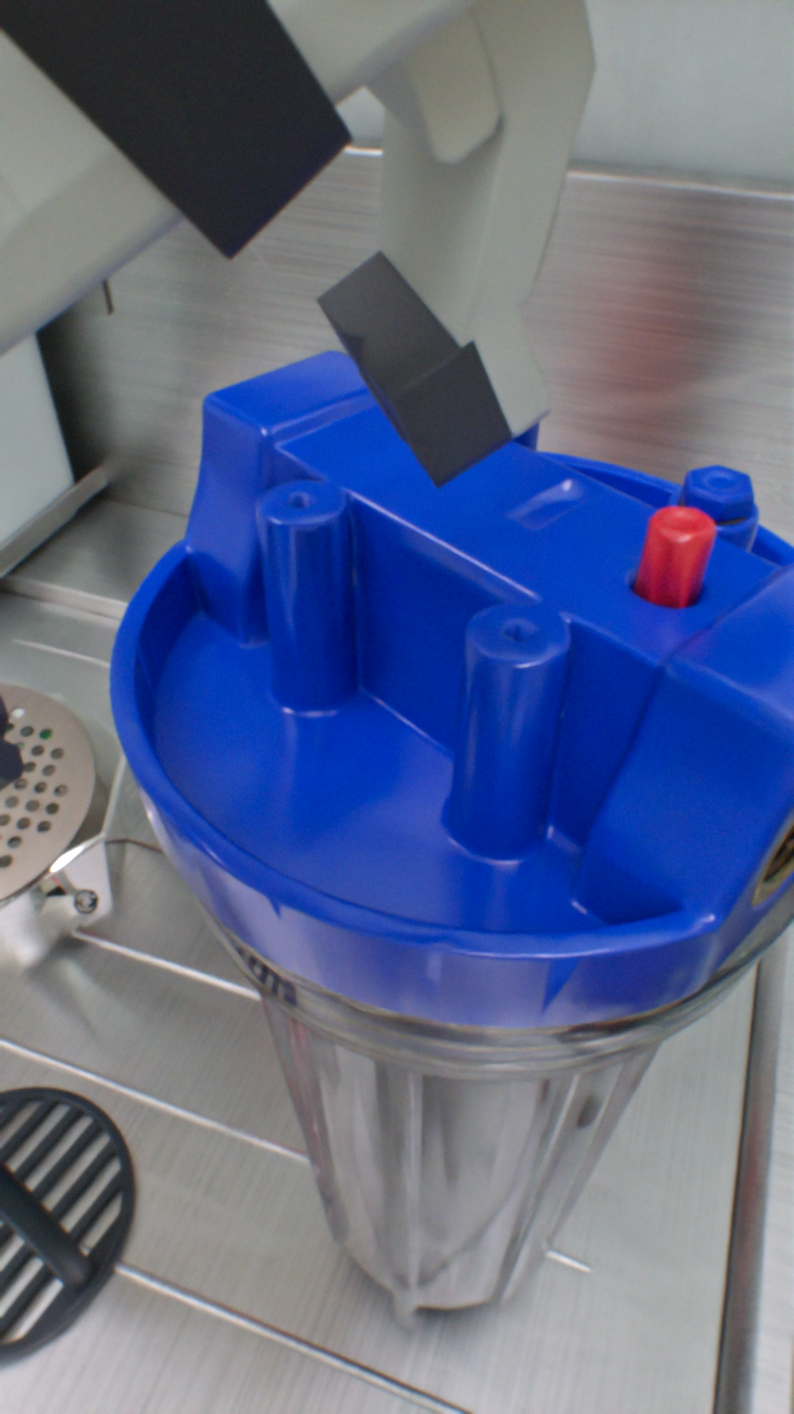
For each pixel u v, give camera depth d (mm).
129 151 50
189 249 569
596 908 139
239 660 181
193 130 51
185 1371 330
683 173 468
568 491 154
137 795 525
